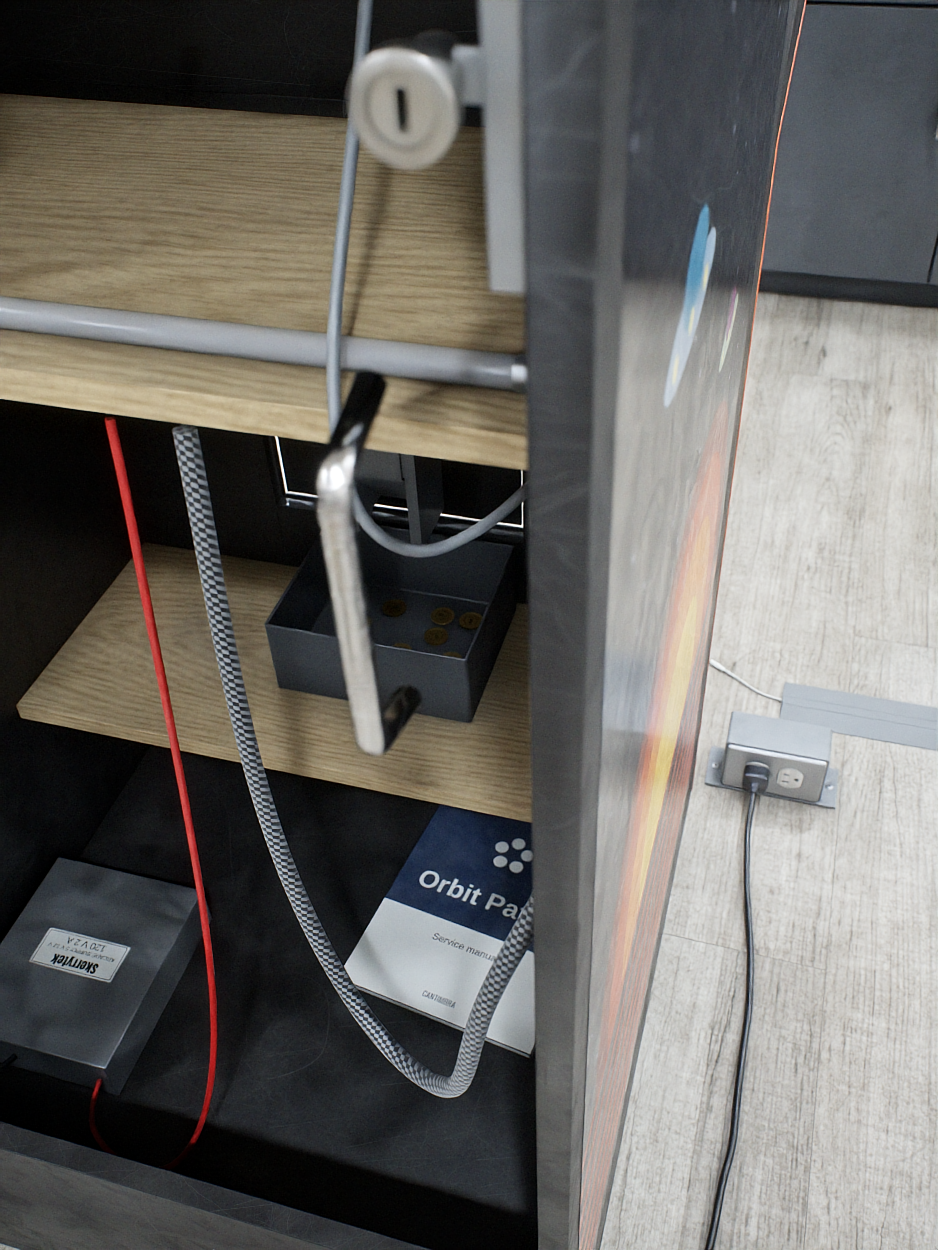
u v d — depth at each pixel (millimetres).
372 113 260
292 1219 810
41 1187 889
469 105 790
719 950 1286
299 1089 1108
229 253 644
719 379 705
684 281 438
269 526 1269
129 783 1393
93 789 1324
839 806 1423
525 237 269
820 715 1526
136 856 1314
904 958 1270
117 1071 1099
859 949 1280
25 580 1141
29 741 1191
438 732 1109
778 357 2192
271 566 1300
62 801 1267
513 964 591
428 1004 1158
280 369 551
